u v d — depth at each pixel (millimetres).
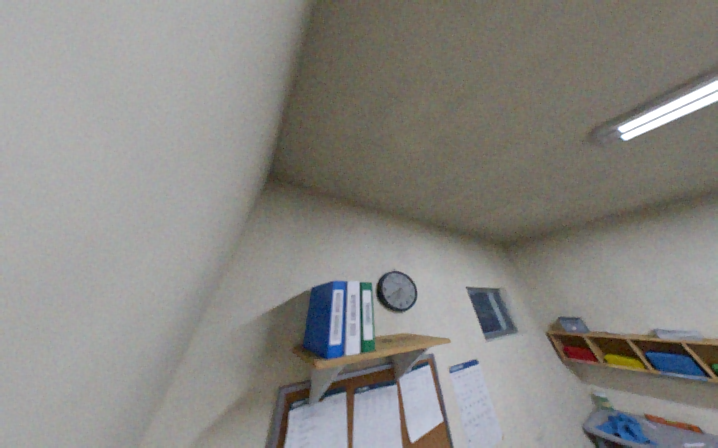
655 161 1099
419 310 1156
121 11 82
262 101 355
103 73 84
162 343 316
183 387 540
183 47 122
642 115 782
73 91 76
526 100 741
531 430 1087
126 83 95
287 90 587
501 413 1046
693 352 1219
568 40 574
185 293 337
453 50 587
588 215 1780
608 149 999
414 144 927
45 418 127
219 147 240
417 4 495
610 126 838
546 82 682
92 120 87
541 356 1558
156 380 368
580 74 661
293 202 1118
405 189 1284
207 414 535
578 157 1048
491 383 1128
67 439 160
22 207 74
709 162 1123
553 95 726
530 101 745
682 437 1175
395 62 612
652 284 1537
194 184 211
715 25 552
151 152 130
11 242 75
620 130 818
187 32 121
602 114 808
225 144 256
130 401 272
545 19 529
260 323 714
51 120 73
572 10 514
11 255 76
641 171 1183
